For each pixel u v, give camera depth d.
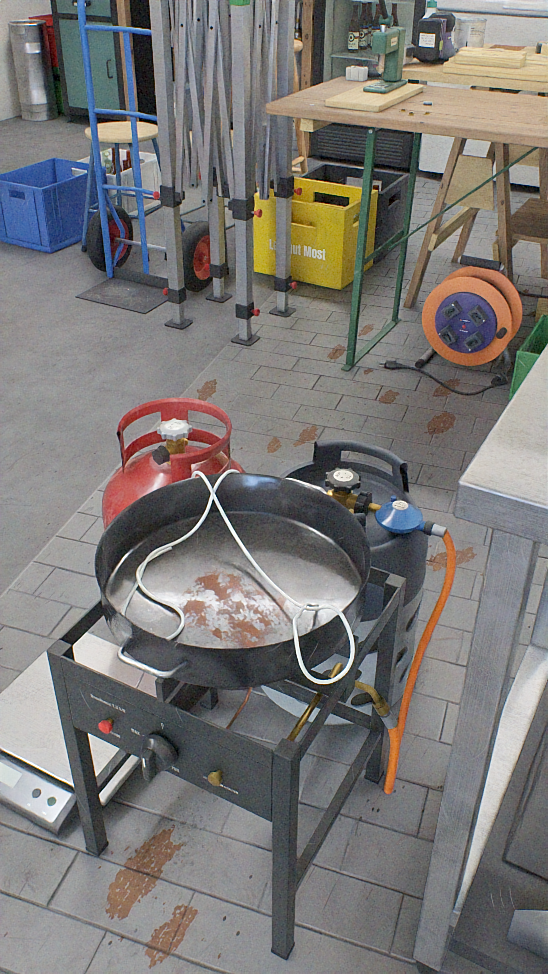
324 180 3.748
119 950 1.240
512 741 1.316
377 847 1.377
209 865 1.350
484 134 2.162
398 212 3.587
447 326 2.641
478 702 0.888
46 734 1.500
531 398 0.846
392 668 1.322
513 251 3.668
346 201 3.752
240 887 1.320
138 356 2.818
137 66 5.346
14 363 2.770
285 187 2.841
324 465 1.546
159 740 1.070
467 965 1.226
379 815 1.425
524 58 2.592
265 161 2.708
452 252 3.652
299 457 2.323
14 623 1.790
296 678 1.172
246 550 1.194
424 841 1.386
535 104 2.419
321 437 2.409
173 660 1.001
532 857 1.119
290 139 2.780
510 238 2.899
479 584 1.902
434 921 1.127
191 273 3.151
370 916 1.284
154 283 3.291
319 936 1.260
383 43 2.373
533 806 1.180
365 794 1.458
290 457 2.322
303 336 2.954
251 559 1.183
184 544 1.238
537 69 2.560
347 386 2.658
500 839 1.147
